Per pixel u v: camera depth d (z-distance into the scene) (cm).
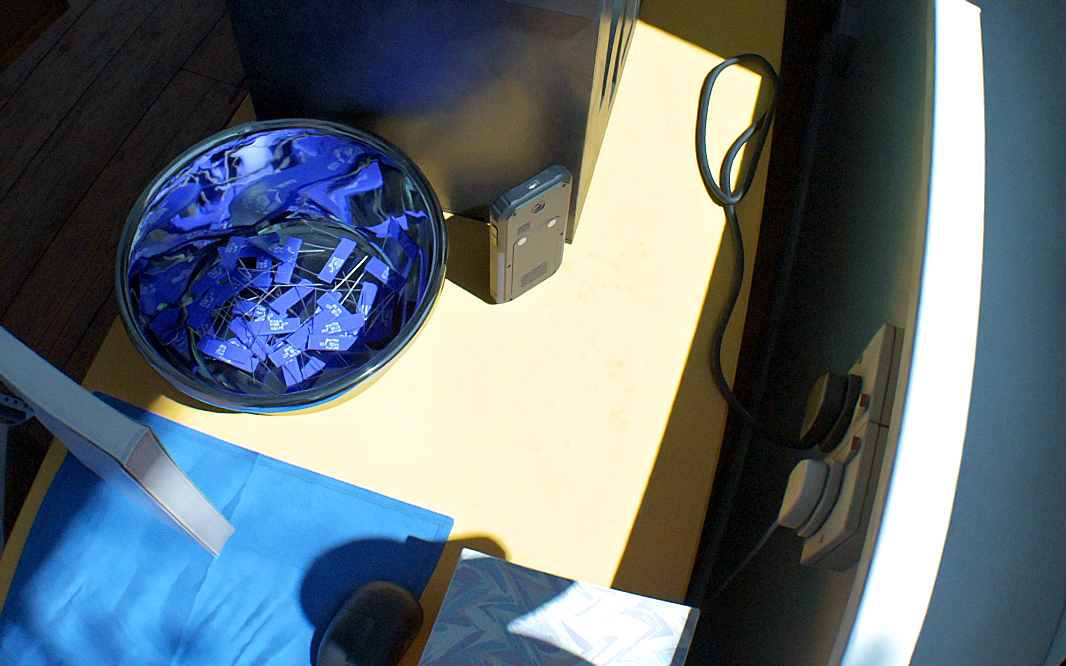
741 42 87.8
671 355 66.5
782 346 117.5
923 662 34.0
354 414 63.6
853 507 45.8
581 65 57.5
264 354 65.4
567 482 60.3
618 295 69.9
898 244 69.2
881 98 96.0
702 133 79.5
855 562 48.8
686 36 88.2
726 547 101.3
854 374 54.6
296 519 58.3
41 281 140.3
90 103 166.0
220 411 63.4
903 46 89.5
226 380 64.9
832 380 54.5
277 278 69.5
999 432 42.2
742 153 78.9
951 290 48.4
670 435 62.4
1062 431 41.6
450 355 66.7
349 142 68.5
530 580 49.2
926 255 50.3
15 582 52.8
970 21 63.5
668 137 80.0
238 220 72.0
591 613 47.8
